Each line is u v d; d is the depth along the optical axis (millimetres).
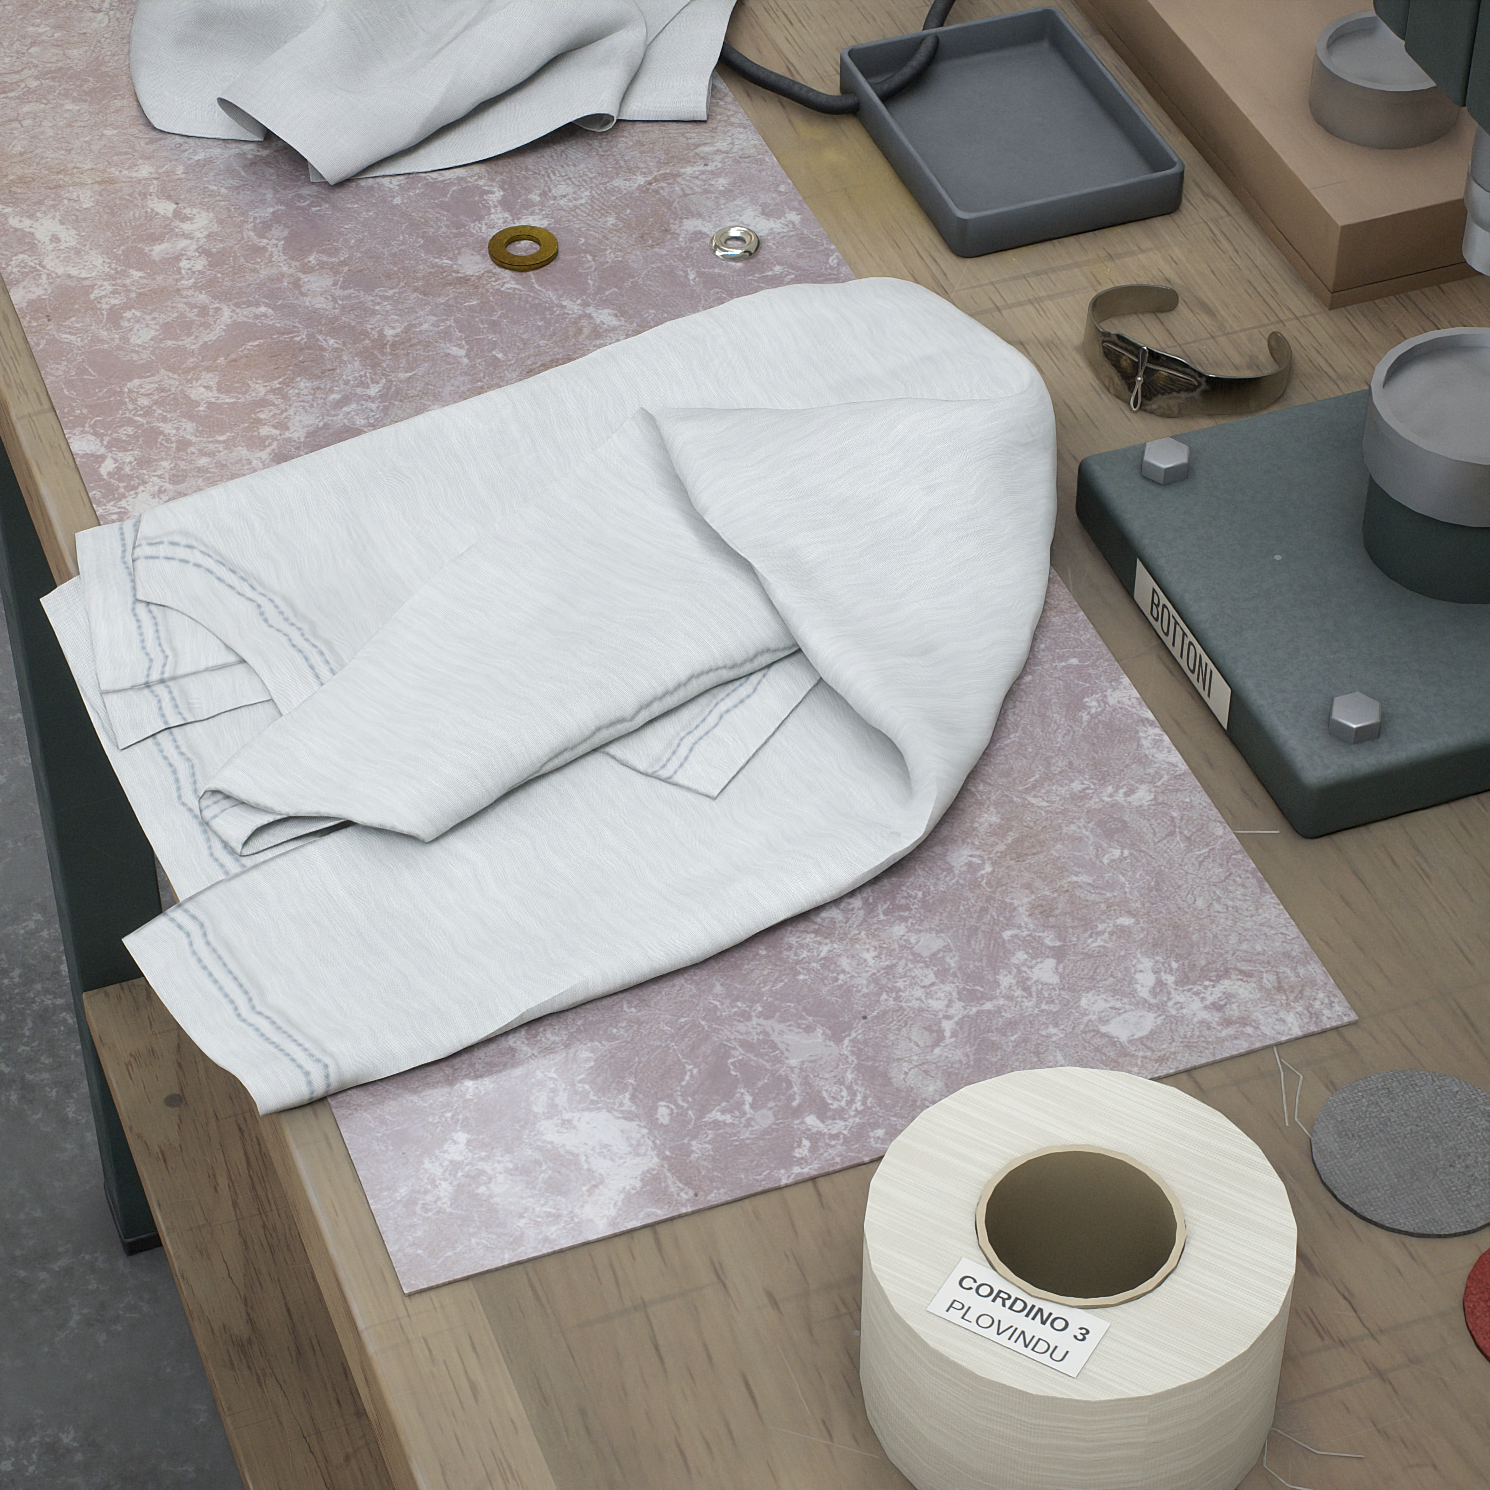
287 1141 877
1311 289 1119
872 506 995
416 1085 884
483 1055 891
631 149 1171
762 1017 900
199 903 919
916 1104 880
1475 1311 835
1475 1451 809
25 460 1068
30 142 1174
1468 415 966
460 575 995
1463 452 955
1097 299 1095
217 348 1096
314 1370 1677
